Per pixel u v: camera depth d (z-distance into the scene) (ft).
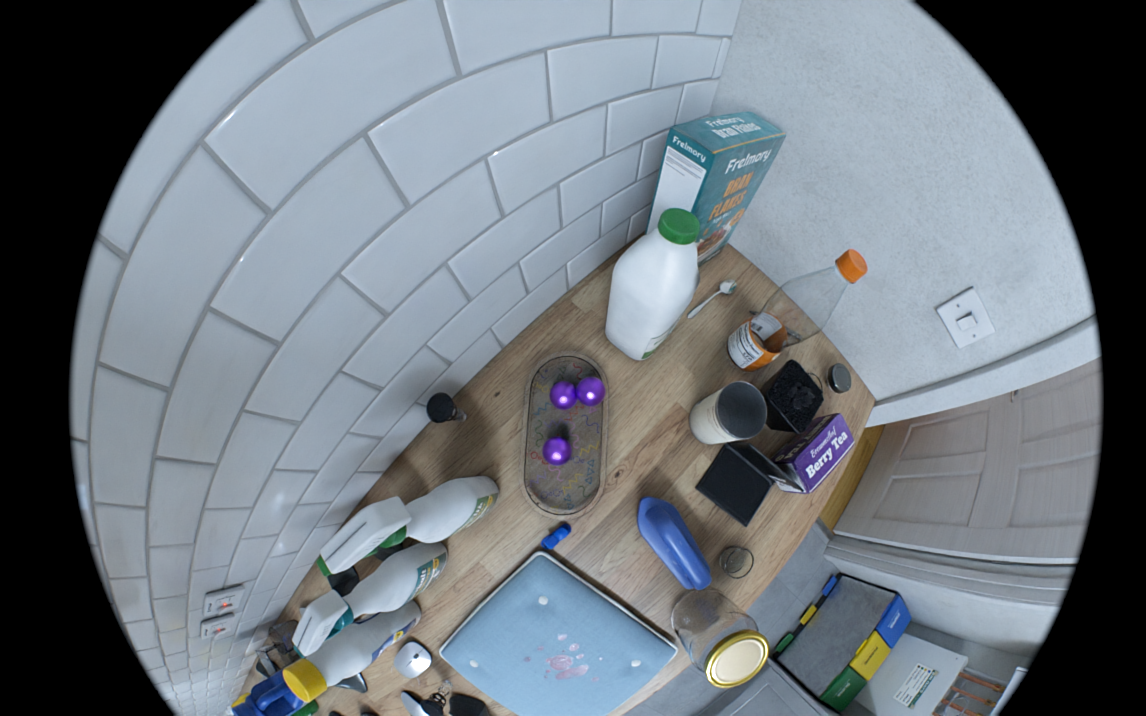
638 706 3.439
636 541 1.366
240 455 0.517
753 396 1.202
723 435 1.179
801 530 1.351
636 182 1.221
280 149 0.213
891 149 0.494
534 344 1.575
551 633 1.148
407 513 0.671
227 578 0.563
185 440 0.298
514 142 0.634
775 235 1.403
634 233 1.653
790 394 1.234
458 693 1.144
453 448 1.461
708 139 0.728
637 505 1.403
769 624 3.726
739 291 1.652
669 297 0.965
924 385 1.073
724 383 1.529
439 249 0.760
